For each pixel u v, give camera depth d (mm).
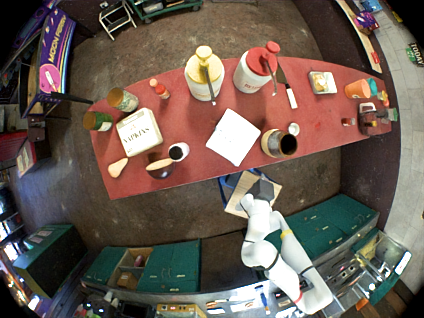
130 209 1672
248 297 977
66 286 1107
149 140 534
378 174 979
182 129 614
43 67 402
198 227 1770
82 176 1531
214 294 929
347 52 853
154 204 1669
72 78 1178
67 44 592
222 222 1770
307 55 1317
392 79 426
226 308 1019
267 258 303
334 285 680
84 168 1509
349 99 604
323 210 1548
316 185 1740
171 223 1740
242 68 416
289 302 801
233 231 1813
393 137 671
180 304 950
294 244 456
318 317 651
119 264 1390
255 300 1004
